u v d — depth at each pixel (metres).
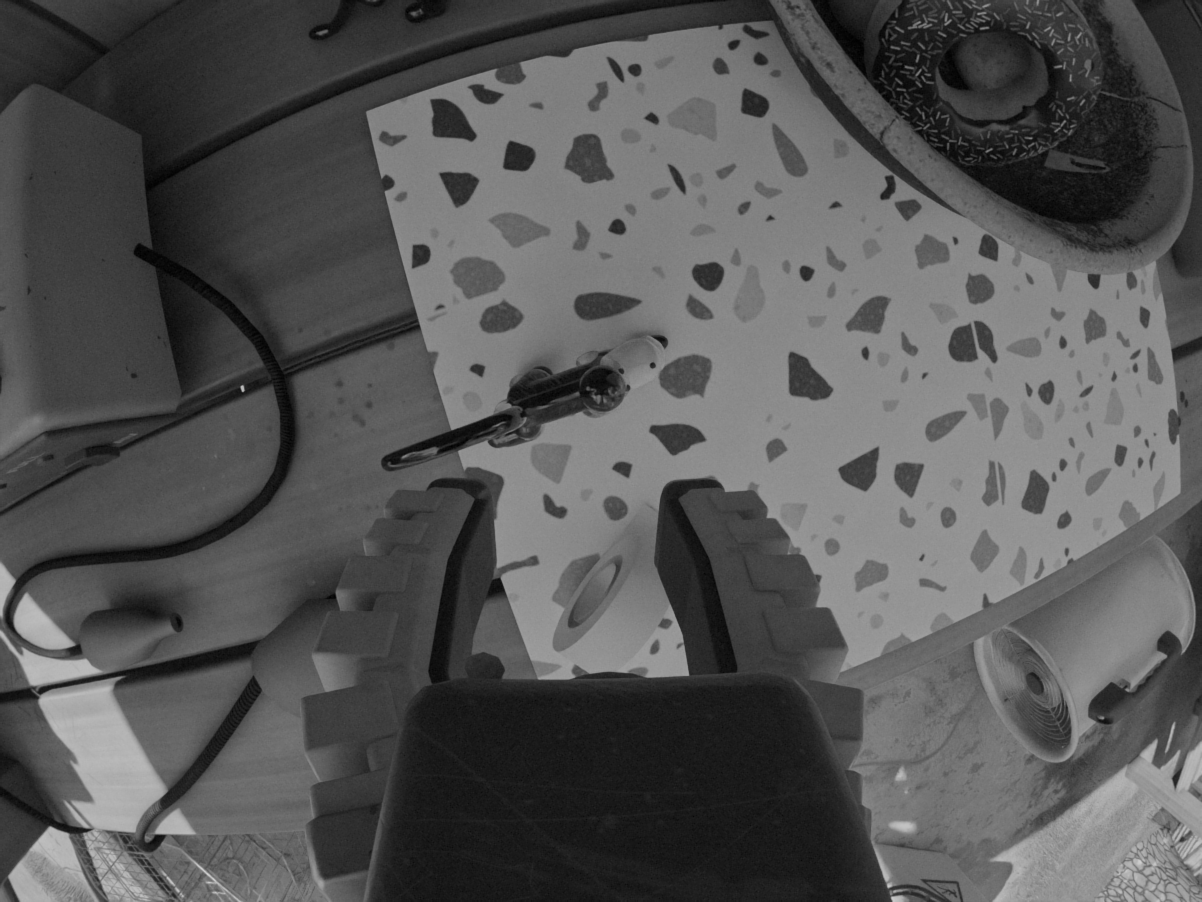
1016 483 0.262
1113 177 0.185
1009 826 1.305
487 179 0.226
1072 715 0.770
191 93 0.208
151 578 0.242
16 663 0.242
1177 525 1.198
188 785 0.252
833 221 0.237
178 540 0.240
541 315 0.236
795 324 0.243
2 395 0.125
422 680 0.072
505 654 0.258
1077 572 0.276
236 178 0.218
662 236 0.234
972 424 0.255
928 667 1.175
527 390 0.195
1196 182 0.203
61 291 0.143
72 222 0.148
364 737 0.062
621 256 0.234
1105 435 0.263
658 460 0.248
